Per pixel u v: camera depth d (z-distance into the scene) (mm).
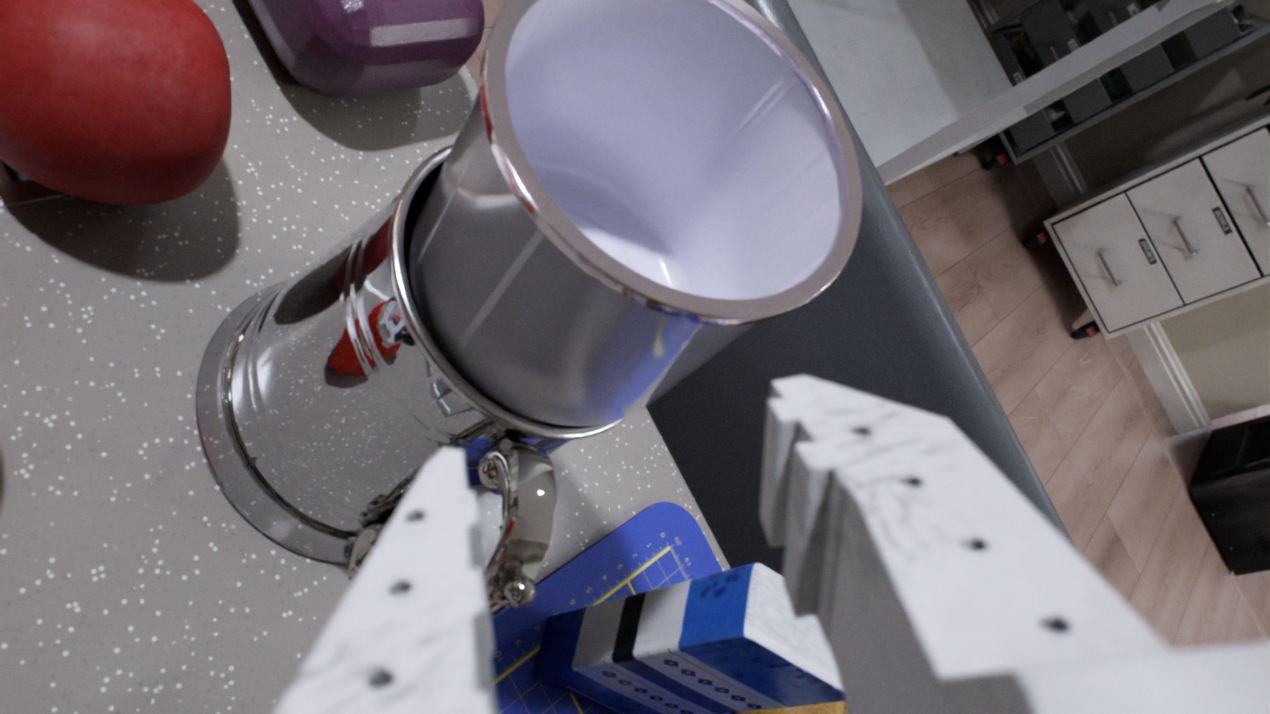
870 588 77
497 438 242
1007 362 2459
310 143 366
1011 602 68
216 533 293
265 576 298
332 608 309
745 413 503
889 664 72
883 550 74
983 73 2417
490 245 192
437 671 65
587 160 270
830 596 90
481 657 73
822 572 92
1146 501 2739
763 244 238
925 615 67
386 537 80
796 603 94
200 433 298
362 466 265
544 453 238
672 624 297
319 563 311
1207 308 2940
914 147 1747
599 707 358
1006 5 3016
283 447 277
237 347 299
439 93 419
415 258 231
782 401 99
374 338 237
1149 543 2650
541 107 245
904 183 2429
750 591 278
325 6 333
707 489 535
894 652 71
